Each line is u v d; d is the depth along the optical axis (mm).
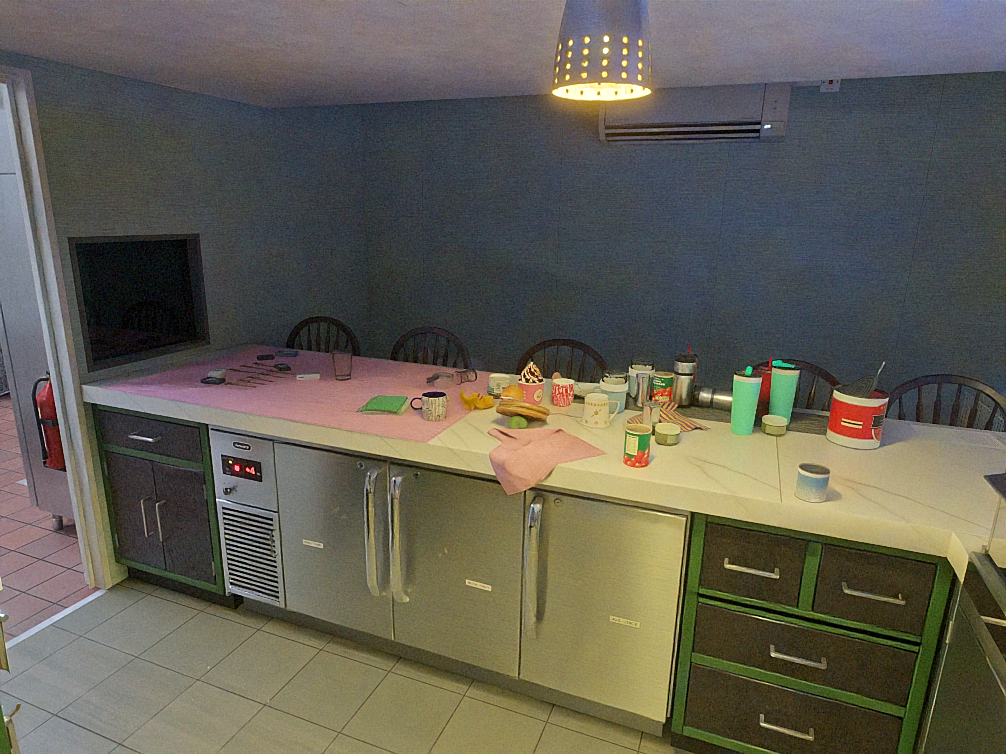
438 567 2094
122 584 2764
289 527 2308
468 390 2539
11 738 1447
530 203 3773
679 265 3537
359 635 2399
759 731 1799
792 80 2378
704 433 2095
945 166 2984
